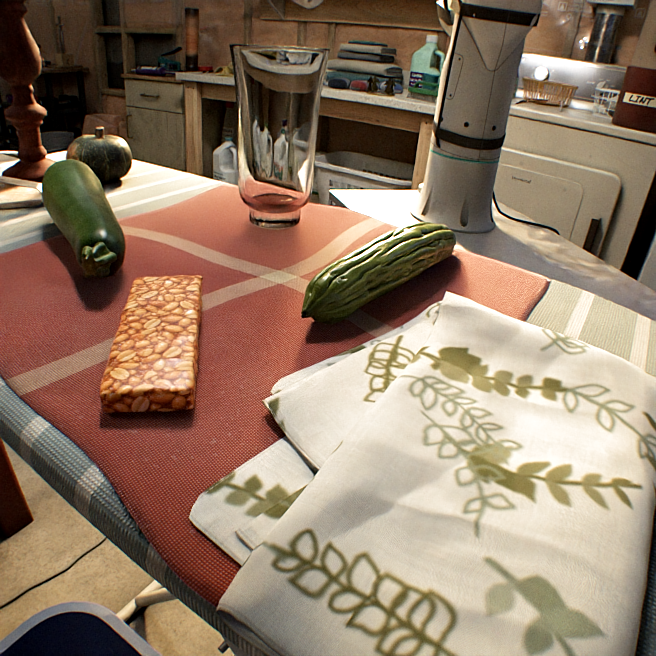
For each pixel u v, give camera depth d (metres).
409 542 0.164
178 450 0.209
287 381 0.253
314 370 0.263
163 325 0.265
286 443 0.215
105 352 0.265
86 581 1.023
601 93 1.755
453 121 0.789
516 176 1.529
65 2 3.601
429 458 0.193
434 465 0.190
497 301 0.353
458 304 0.279
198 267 0.364
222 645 0.559
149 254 0.379
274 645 0.136
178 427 0.221
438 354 0.252
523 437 0.206
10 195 0.489
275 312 0.316
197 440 0.215
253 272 0.363
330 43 2.566
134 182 0.548
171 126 2.867
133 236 0.408
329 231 0.447
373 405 0.219
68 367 0.250
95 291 0.323
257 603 0.141
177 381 0.226
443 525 0.168
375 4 2.325
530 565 0.150
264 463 0.204
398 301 0.341
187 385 0.224
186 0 2.976
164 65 2.984
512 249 0.809
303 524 0.164
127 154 0.530
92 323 0.289
